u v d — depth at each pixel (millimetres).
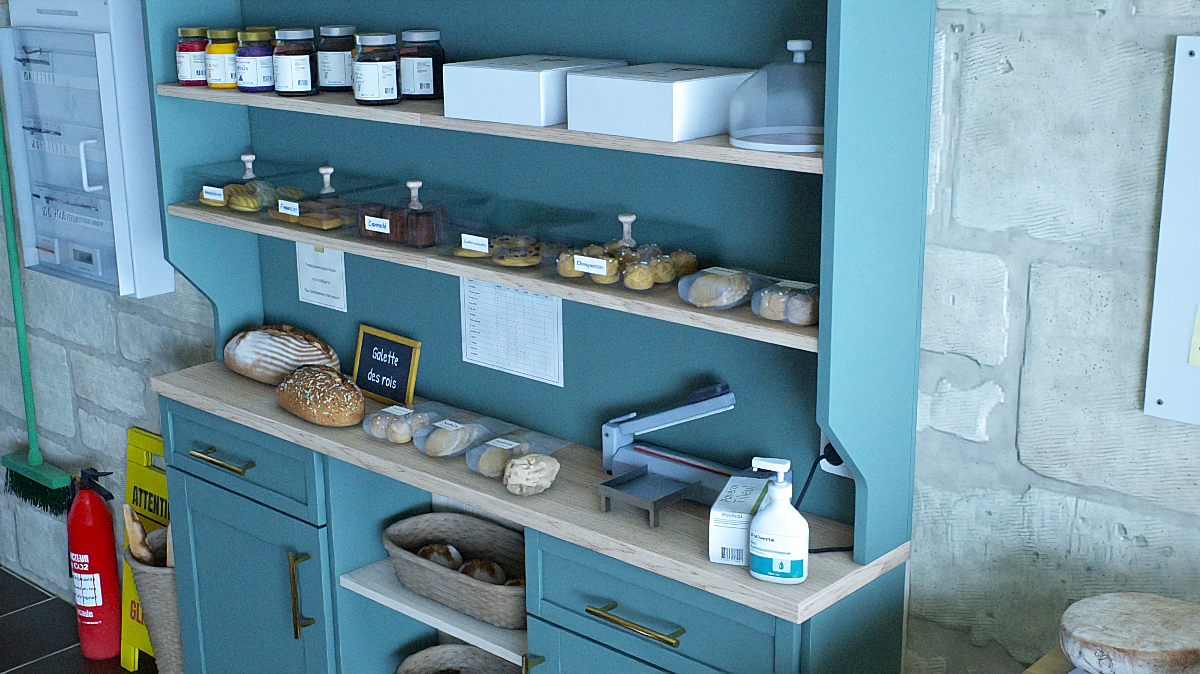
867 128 1858
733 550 2043
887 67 1868
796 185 2121
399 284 2773
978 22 1904
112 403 3647
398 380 2729
